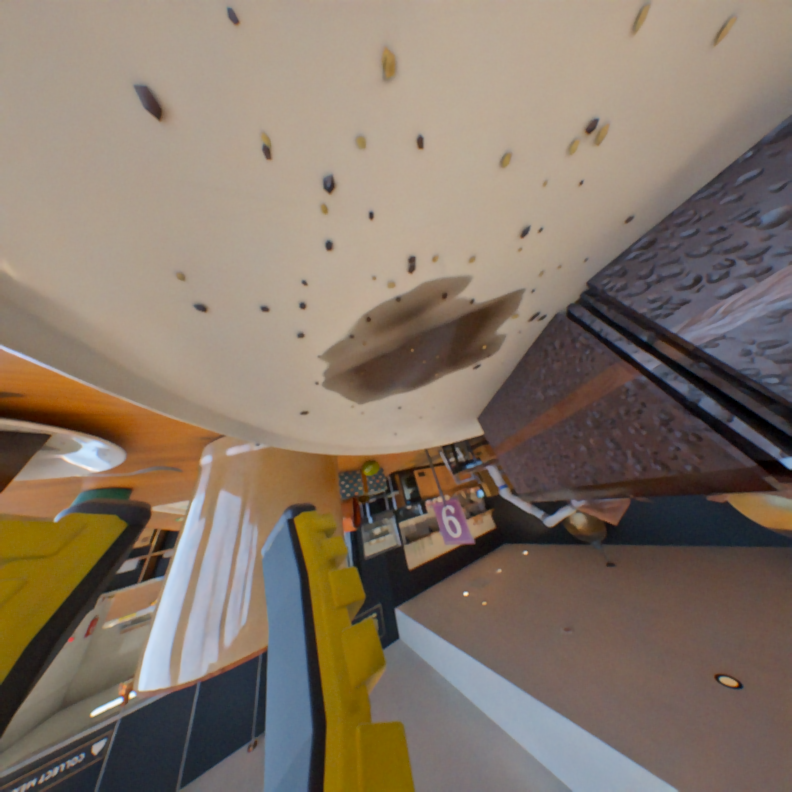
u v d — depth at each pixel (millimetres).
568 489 95
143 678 162
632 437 64
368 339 65
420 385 99
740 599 1941
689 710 1290
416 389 102
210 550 199
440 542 4867
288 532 64
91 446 214
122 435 228
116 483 325
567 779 1406
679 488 56
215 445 267
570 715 1440
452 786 1566
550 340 84
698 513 2980
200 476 256
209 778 2146
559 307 77
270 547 67
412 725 2084
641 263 58
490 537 5551
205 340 53
